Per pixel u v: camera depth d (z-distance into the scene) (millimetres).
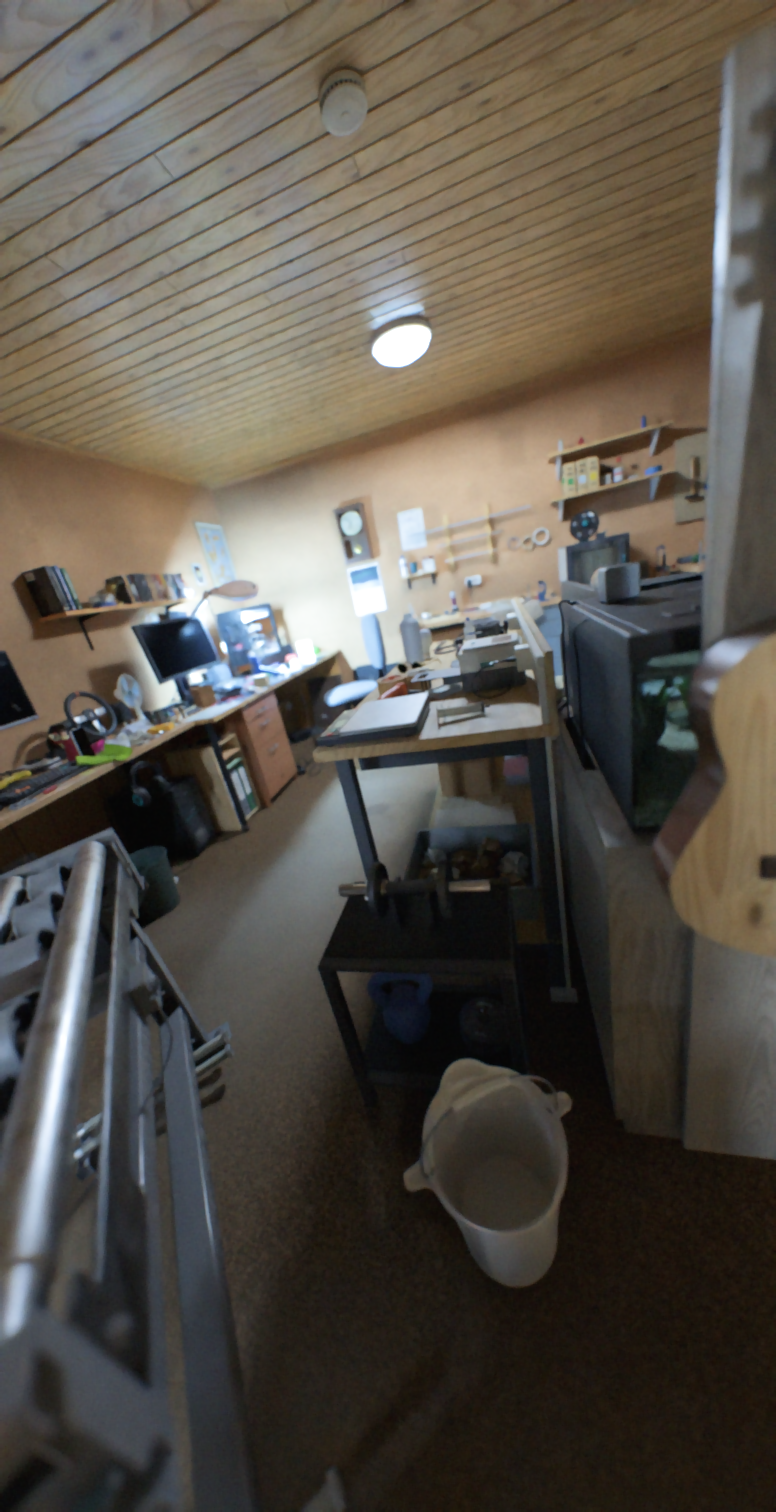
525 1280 787
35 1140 409
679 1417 647
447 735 1042
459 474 3633
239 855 2462
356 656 4419
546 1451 643
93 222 1350
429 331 2293
